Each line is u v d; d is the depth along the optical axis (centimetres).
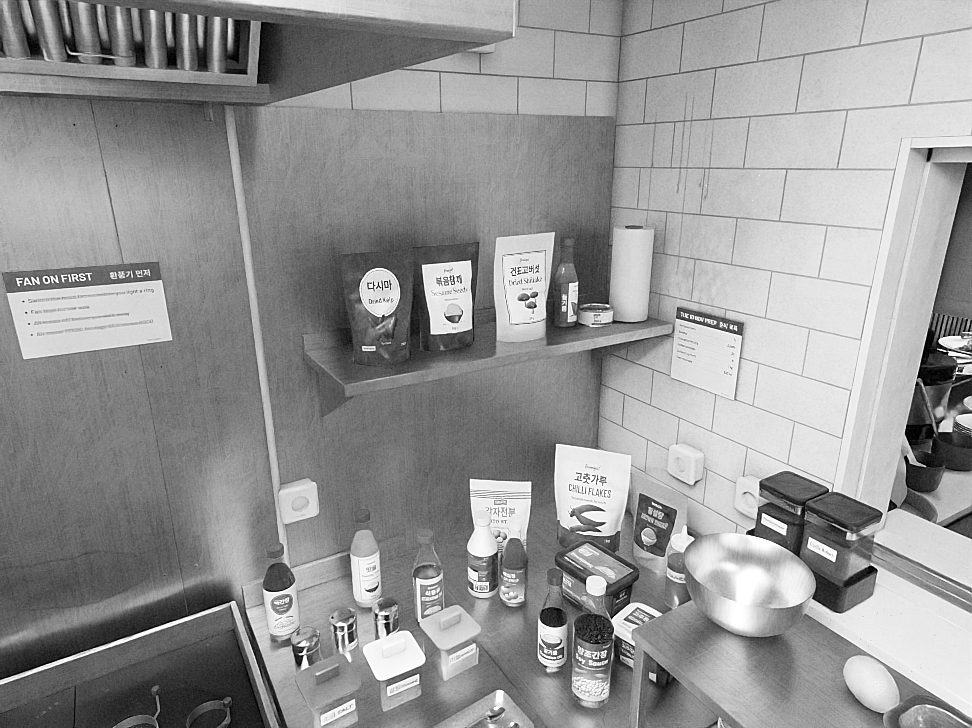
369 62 74.2
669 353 161.0
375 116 131.7
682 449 157.9
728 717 91.9
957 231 127.4
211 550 139.1
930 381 208.0
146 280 118.3
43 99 104.3
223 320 127.3
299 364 137.7
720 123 137.4
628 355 174.0
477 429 167.3
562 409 180.9
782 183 127.6
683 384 158.7
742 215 136.5
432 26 46.8
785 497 122.2
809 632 106.8
